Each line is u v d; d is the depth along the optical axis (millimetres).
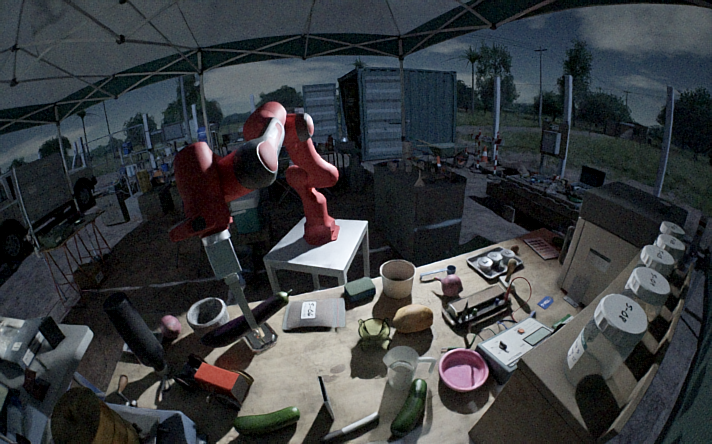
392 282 749
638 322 138
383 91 5823
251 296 1904
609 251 507
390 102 5981
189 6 1364
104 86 1665
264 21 1878
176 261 2239
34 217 1150
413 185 1915
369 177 4982
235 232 2308
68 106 1511
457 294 771
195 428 338
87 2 706
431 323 633
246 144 448
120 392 304
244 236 2225
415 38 2252
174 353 539
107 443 138
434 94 6346
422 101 6360
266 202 3974
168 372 470
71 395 158
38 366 281
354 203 3725
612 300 177
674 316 165
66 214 4219
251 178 447
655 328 192
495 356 476
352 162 4054
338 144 4398
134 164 4950
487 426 300
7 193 1568
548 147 3578
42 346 370
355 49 2441
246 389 459
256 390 477
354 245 1189
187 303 1765
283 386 495
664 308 213
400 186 2047
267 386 491
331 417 412
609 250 507
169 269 2212
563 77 25500
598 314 176
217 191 429
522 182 2611
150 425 260
